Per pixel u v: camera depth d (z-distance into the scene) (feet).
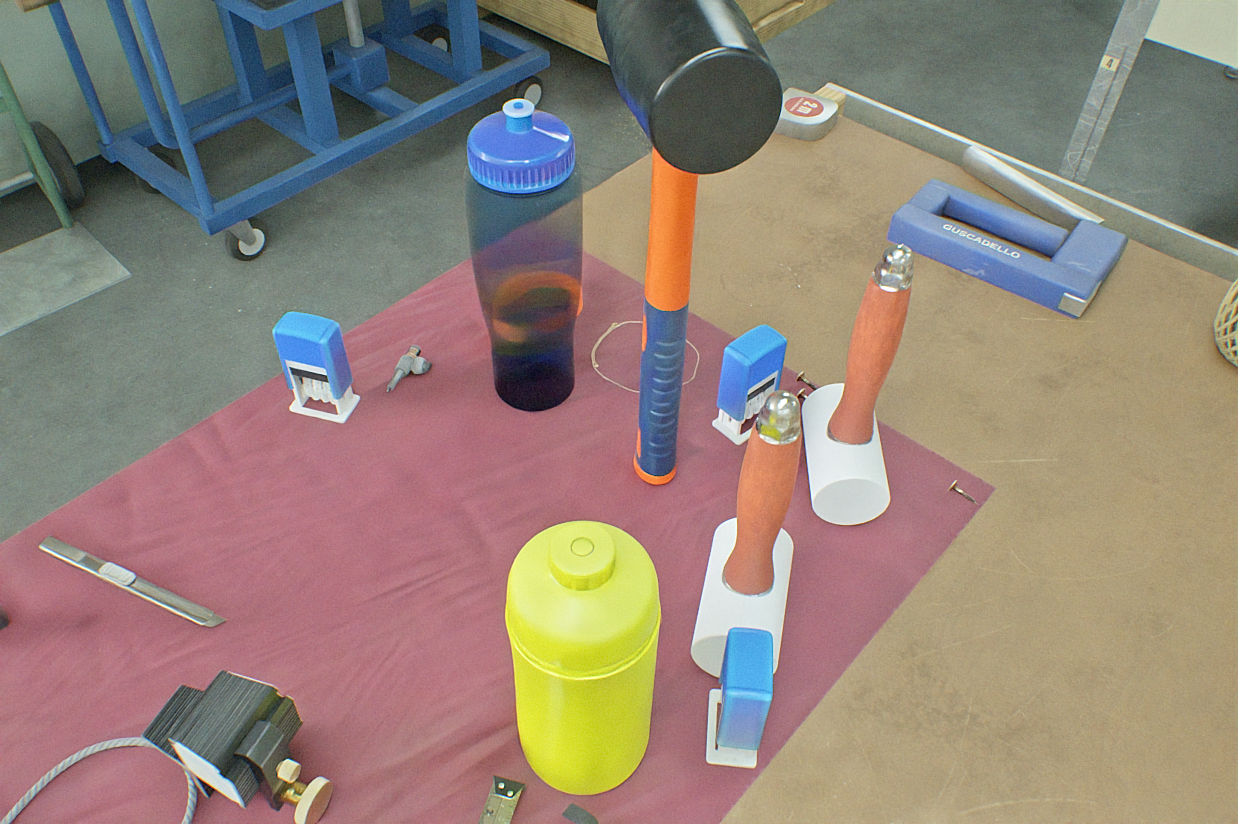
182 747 1.613
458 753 1.853
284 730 1.714
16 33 7.292
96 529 2.189
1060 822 1.788
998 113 8.871
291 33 6.825
